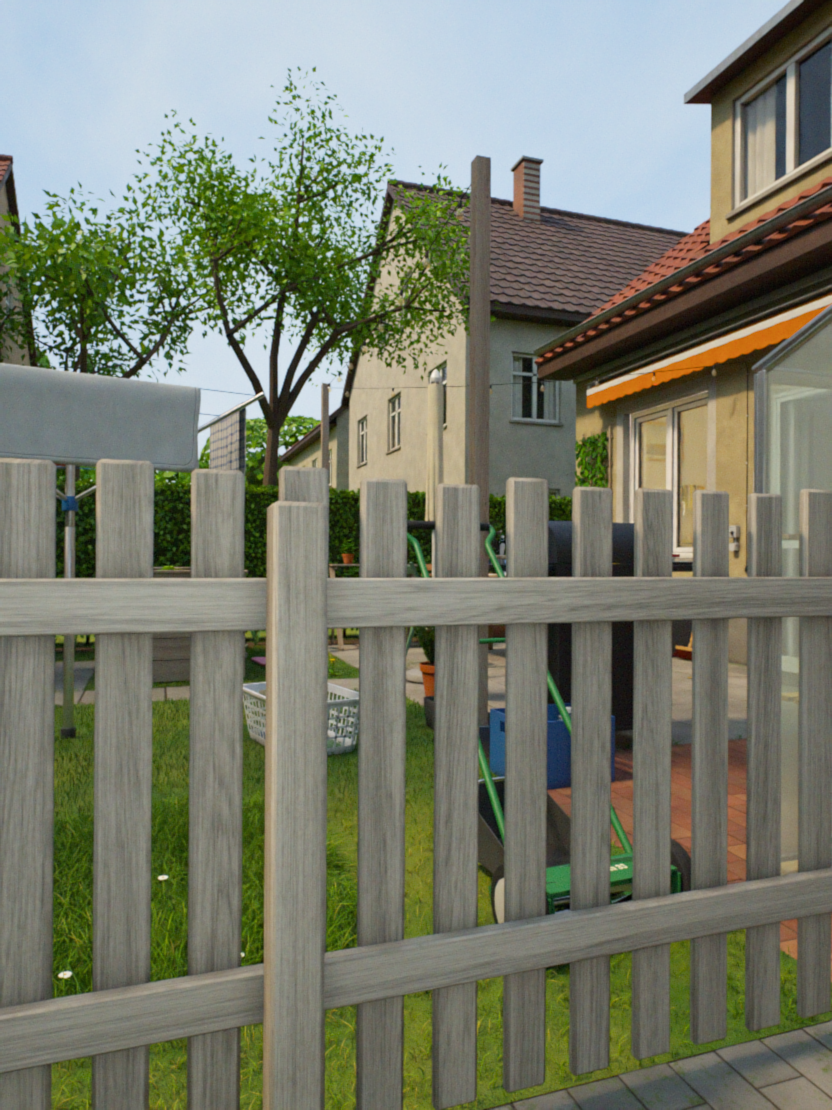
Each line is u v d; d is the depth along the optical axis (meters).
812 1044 1.349
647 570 1.228
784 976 1.571
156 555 7.461
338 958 1.035
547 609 1.140
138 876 0.970
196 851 0.994
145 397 3.090
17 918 0.924
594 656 1.195
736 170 7.484
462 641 1.120
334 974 1.031
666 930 1.211
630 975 1.571
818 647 1.347
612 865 1.738
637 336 7.208
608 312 7.419
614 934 1.178
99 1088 0.955
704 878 1.265
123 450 3.047
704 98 7.772
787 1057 1.313
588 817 1.191
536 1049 1.160
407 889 1.973
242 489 1.017
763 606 1.276
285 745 0.939
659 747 1.235
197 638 0.995
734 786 2.888
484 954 1.105
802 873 1.325
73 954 1.526
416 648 7.275
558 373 8.659
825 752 1.352
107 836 0.958
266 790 0.981
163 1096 1.210
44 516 0.935
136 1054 0.969
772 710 1.313
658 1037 1.234
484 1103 1.199
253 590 0.995
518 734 1.150
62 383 2.928
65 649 3.574
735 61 7.149
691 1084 1.246
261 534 7.800
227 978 0.985
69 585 0.922
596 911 1.177
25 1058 0.906
